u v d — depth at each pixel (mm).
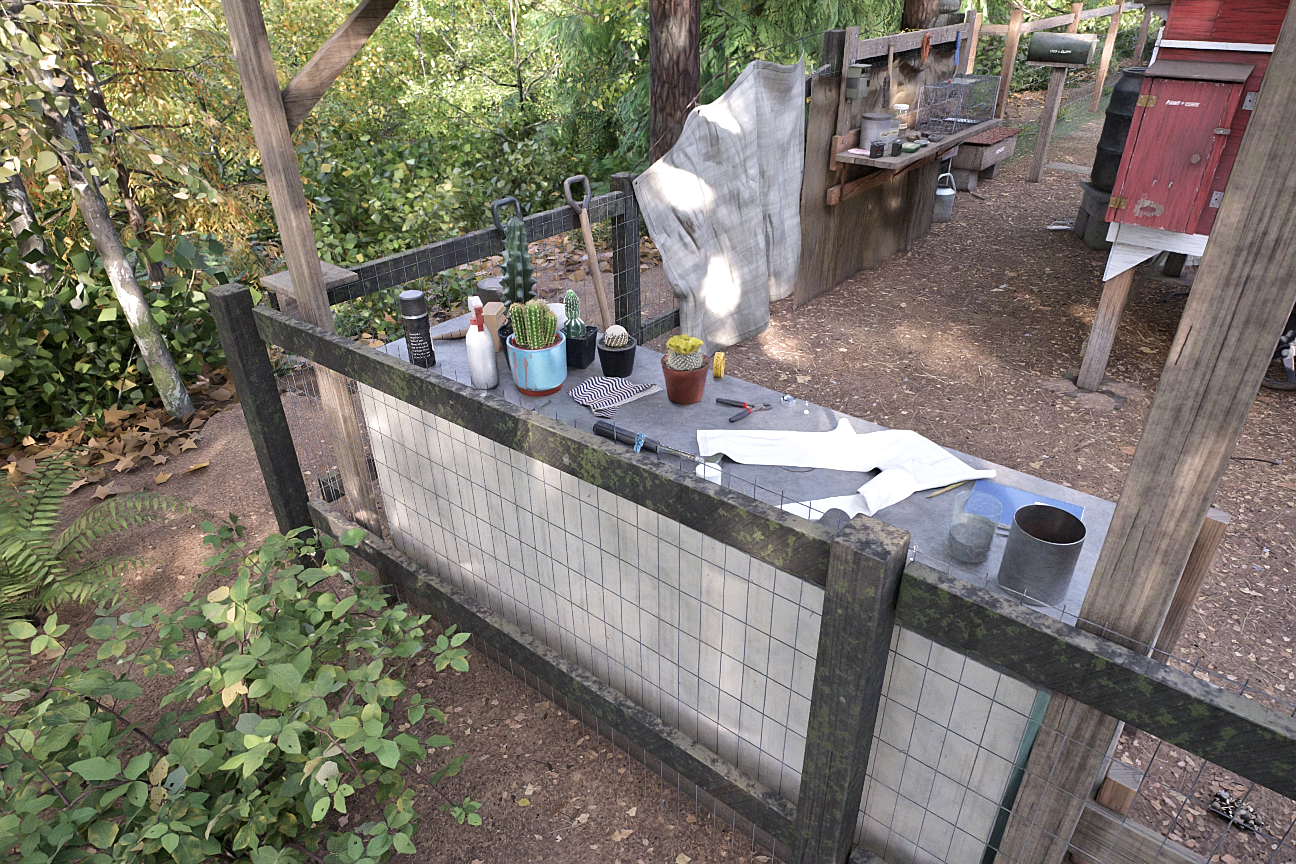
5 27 2633
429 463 2148
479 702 2274
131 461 3363
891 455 1745
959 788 1417
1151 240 3383
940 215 6196
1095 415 3638
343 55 1957
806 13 6979
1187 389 881
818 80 4130
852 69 4196
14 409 3792
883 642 1231
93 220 3253
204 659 2423
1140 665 997
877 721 1477
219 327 2250
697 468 1580
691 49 5374
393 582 2592
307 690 1504
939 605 1138
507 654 2060
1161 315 4621
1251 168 769
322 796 1563
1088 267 5328
